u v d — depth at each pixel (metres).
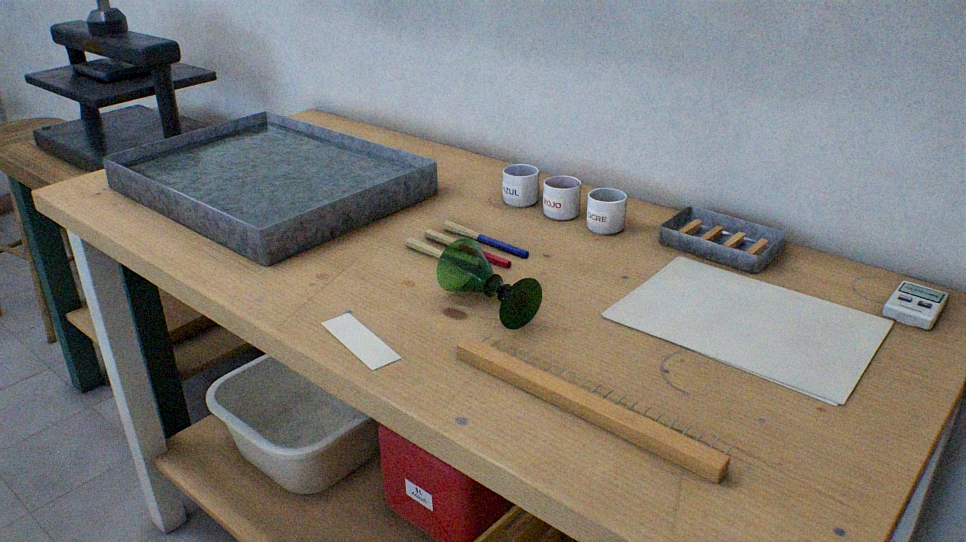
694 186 1.252
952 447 1.120
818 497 0.701
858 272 1.083
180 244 1.192
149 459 1.698
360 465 1.675
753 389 0.848
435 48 1.517
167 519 1.783
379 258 1.141
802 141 1.108
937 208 1.018
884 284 1.051
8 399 2.257
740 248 1.150
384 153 1.412
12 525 1.814
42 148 1.969
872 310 0.991
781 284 1.056
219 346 2.013
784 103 1.105
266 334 0.972
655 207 1.293
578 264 1.116
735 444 0.769
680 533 0.668
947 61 0.947
